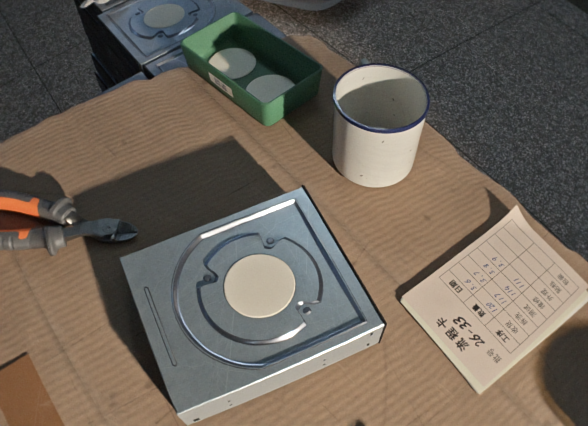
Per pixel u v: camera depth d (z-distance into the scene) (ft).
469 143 6.013
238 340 1.347
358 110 1.816
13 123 6.383
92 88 6.660
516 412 1.339
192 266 1.468
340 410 1.367
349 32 7.124
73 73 6.845
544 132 6.102
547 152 5.931
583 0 7.415
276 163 1.823
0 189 1.697
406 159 1.664
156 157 1.853
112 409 1.372
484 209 1.706
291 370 1.322
